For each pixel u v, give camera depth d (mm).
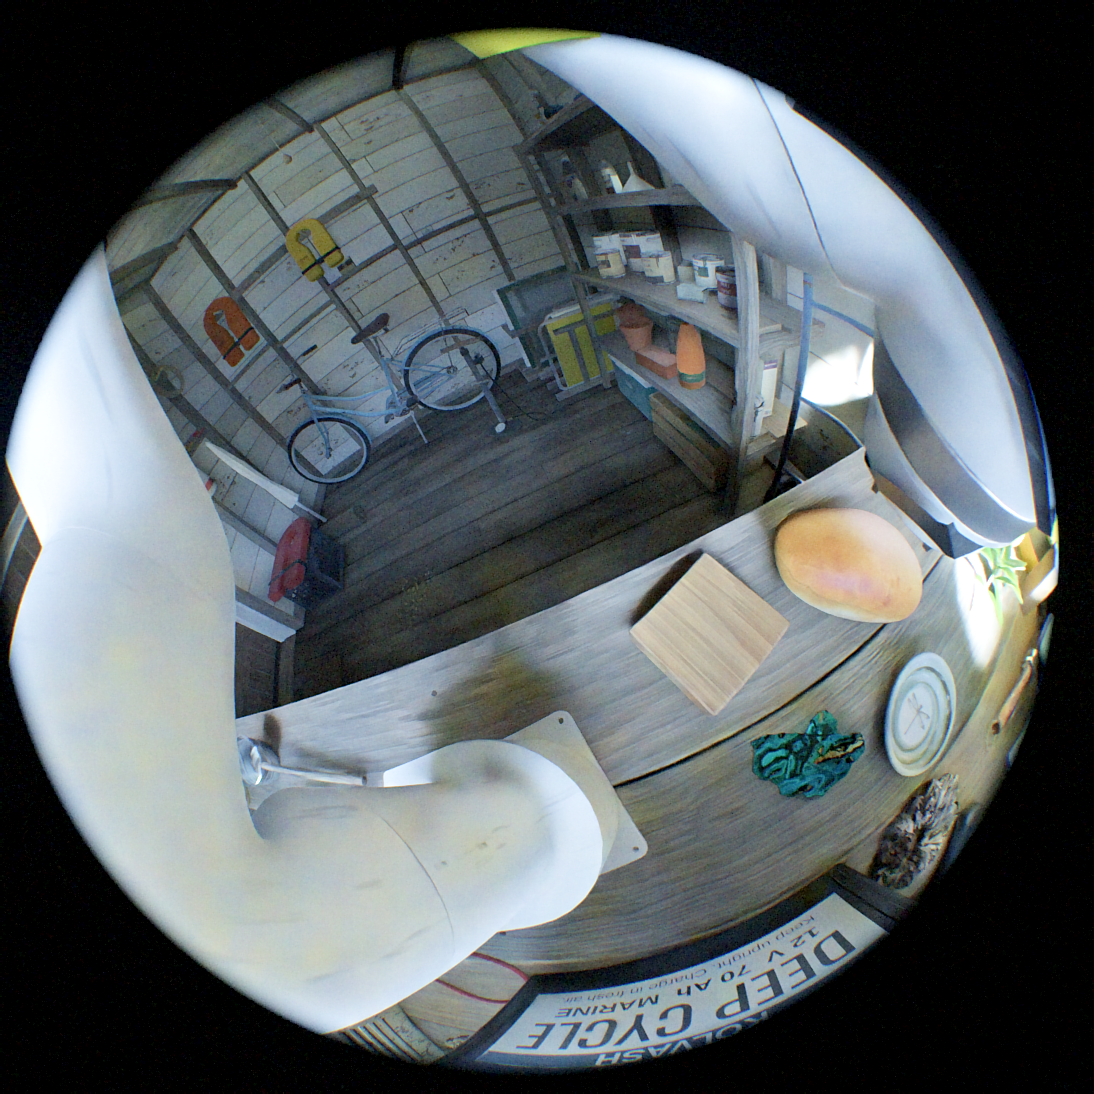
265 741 306
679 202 391
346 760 259
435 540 1661
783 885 88
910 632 132
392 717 270
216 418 1492
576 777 145
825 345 601
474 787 122
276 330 1520
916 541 155
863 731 124
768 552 224
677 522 1228
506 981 94
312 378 1937
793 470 1084
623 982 63
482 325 2063
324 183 784
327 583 1670
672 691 205
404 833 63
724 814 145
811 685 175
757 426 828
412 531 1761
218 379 1490
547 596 1275
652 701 207
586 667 238
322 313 1586
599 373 1845
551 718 221
